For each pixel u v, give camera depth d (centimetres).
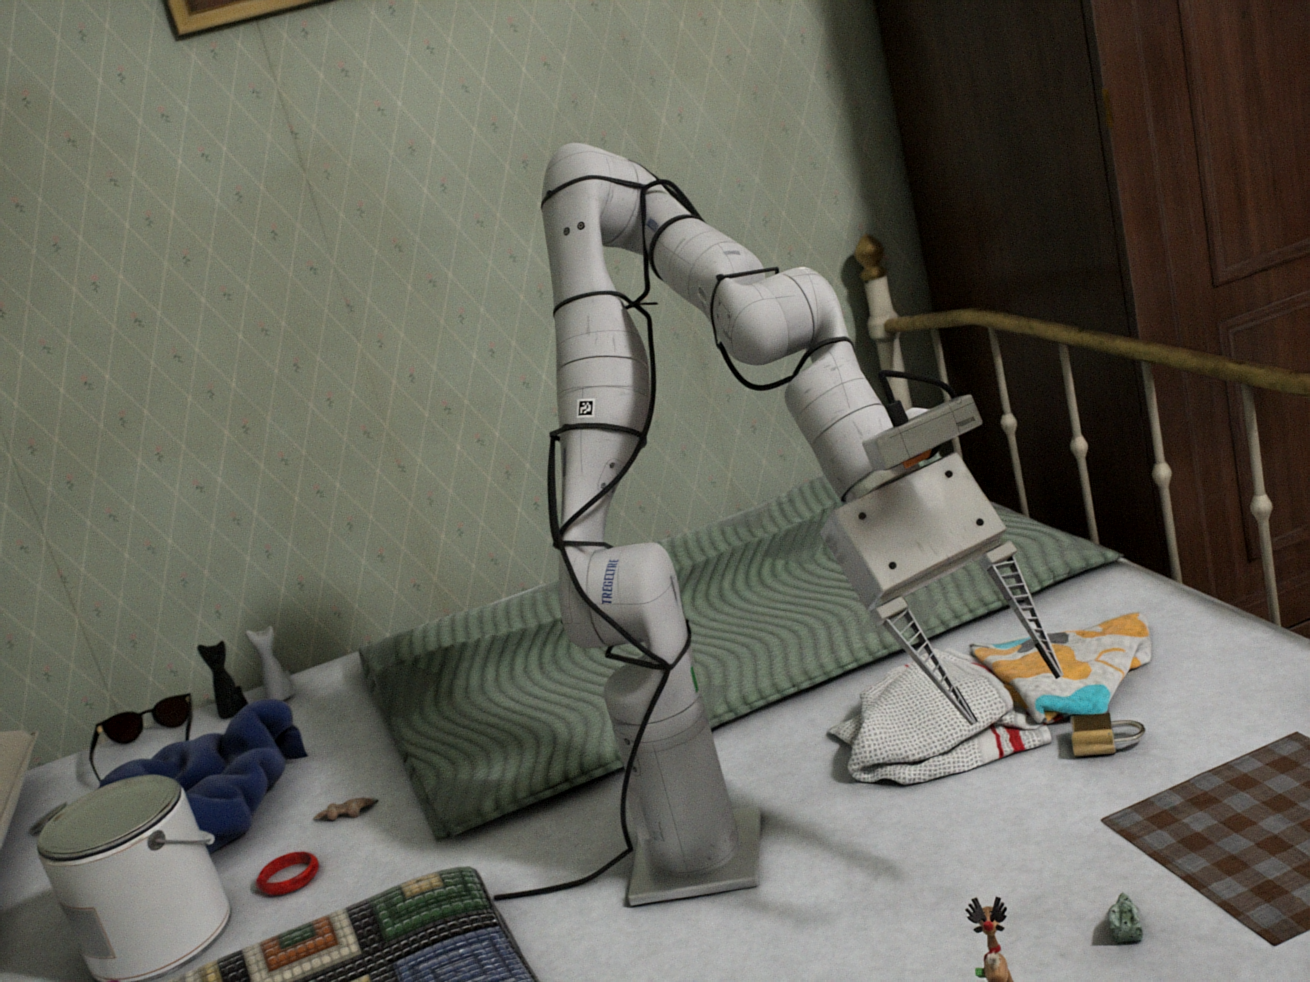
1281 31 188.5
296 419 218.8
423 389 223.8
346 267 215.9
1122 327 195.1
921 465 206.6
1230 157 190.5
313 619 226.8
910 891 130.0
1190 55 184.5
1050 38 189.0
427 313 221.2
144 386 210.9
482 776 166.3
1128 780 137.5
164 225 206.7
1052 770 142.4
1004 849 132.7
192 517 217.3
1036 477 230.8
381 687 186.0
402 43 211.0
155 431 212.8
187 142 205.1
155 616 219.0
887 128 237.7
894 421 108.3
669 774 135.3
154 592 218.2
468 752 172.9
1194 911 117.9
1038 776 142.0
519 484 232.2
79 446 210.0
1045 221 204.2
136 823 146.8
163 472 214.5
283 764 179.9
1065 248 201.7
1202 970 111.4
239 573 221.5
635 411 136.6
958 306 236.5
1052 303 209.5
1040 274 210.0
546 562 236.7
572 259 140.2
